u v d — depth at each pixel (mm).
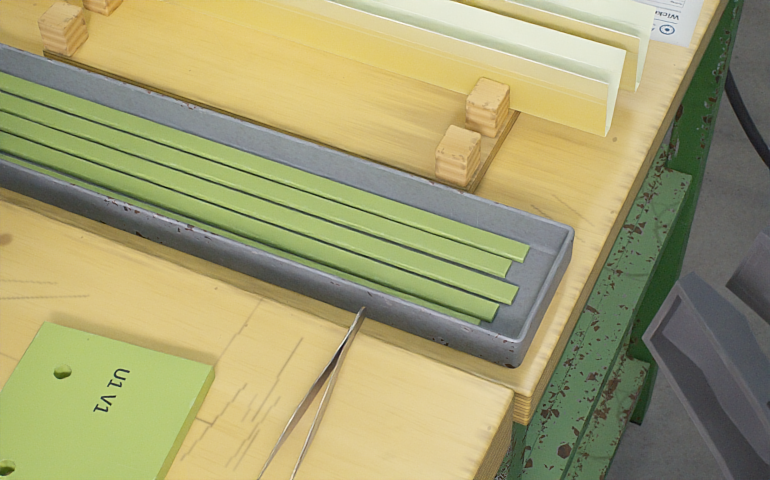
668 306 388
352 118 814
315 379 641
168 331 660
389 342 718
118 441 607
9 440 608
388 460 611
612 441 1460
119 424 613
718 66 1191
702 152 1271
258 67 846
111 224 770
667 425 1627
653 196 1277
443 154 762
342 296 722
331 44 845
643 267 1219
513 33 800
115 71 844
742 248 1813
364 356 650
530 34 795
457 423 624
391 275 738
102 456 602
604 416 1482
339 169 784
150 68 846
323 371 632
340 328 661
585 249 759
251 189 782
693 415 381
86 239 701
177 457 613
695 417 380
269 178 791
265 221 771
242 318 665
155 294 676
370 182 780
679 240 1369
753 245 417
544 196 787
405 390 636
